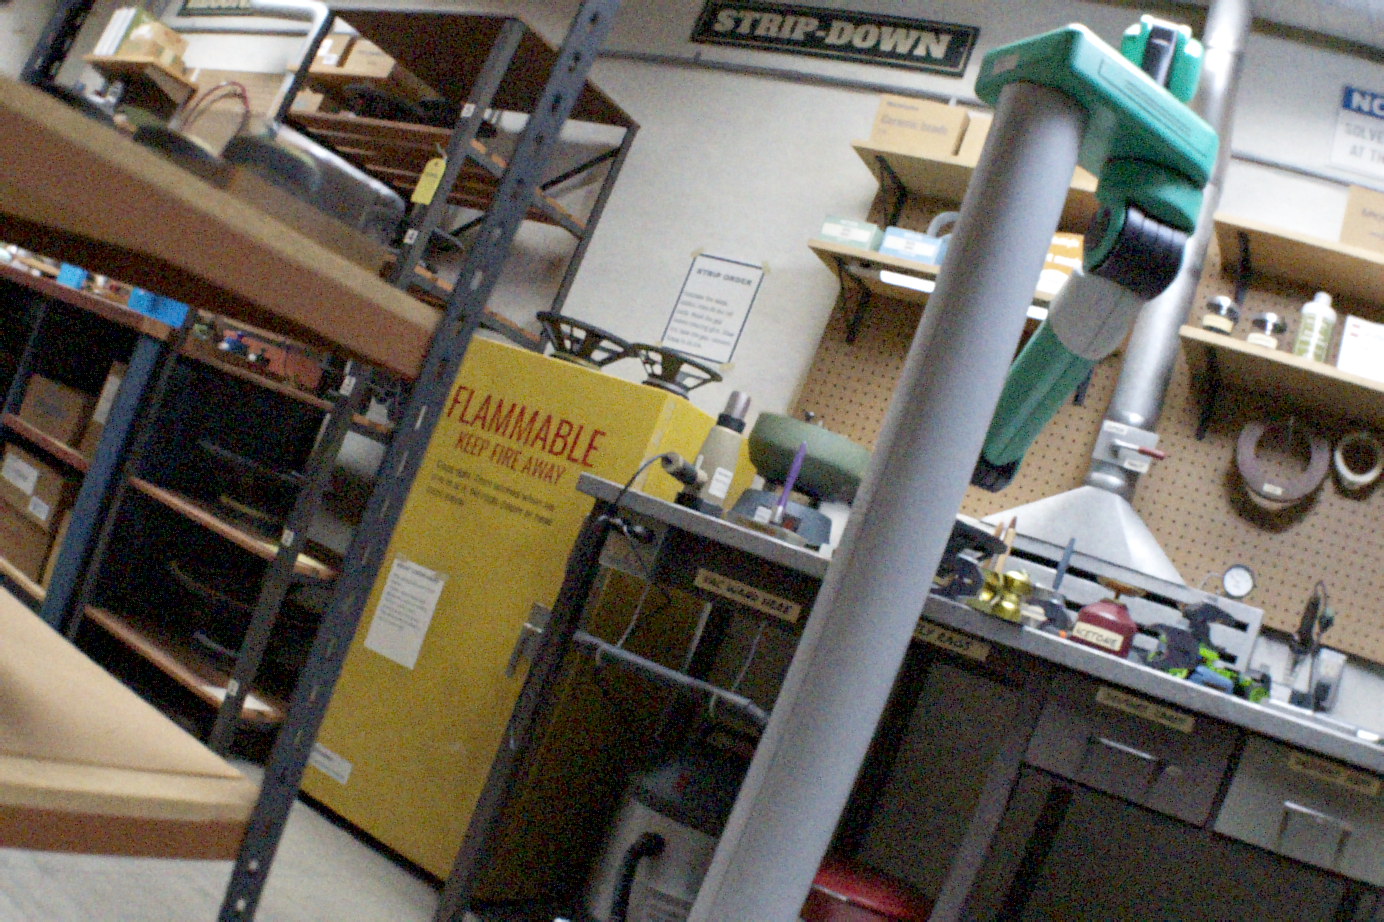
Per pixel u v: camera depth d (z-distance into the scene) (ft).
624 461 7.936
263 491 9.720
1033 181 4.675
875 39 9.759
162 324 9.787
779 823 4.463
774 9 10.305
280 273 2.524
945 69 9.392
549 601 7.925
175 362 9.816
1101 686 5.624
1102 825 7.504
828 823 4.522
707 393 9.671
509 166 3.006
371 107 9.886
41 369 10.803
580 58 3.097
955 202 9.002
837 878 6.190
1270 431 7.391
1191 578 7.560
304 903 6.594
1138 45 5.167
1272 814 5.082
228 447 10.282
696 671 8.746
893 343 8.949
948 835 7.952
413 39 10.099
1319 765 5.036
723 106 10.323
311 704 3.016
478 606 8.169
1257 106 8.171
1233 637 6.999
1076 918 7.409
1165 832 7.301
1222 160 7.777
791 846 4.456
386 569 8.612
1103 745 5.436
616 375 10.103
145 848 2.593
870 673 4.522
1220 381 7.739
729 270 9.860
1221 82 7.548
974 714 8.095
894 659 4.578
